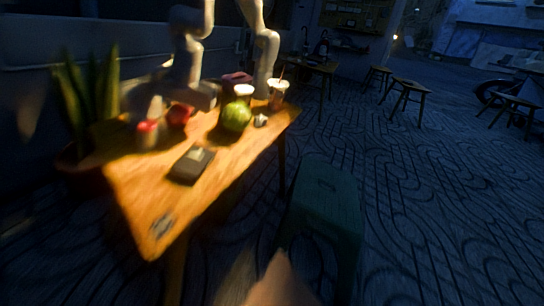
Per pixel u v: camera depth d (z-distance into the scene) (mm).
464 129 1916
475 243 786
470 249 758
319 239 701
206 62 1352
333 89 2464
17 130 643
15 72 606
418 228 807
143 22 937
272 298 365
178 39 411
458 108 2577
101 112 682
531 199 1095
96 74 713
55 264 526
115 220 573
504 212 970
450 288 624
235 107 510
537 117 1970
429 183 1082
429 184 1074
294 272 408
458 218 889
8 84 600
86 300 475
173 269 354
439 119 2067
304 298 371
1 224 590
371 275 622
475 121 2196
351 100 2180
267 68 739
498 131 2017
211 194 349
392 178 1071
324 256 651
